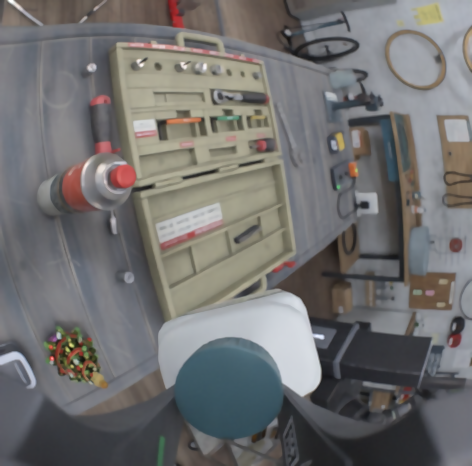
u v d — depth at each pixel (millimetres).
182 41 553
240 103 711
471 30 1541
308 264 2838
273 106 854
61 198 319
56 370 407
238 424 103
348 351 1064
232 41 721
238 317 150
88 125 460
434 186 2583
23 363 319
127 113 474
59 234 431
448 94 2166
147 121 514
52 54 385
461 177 2338
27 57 348
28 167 386
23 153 377
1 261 354
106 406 1330
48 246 416
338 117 1203
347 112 2957
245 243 751
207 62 616
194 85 592
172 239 588
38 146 396
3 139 346
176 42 552
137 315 536
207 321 152
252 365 107
